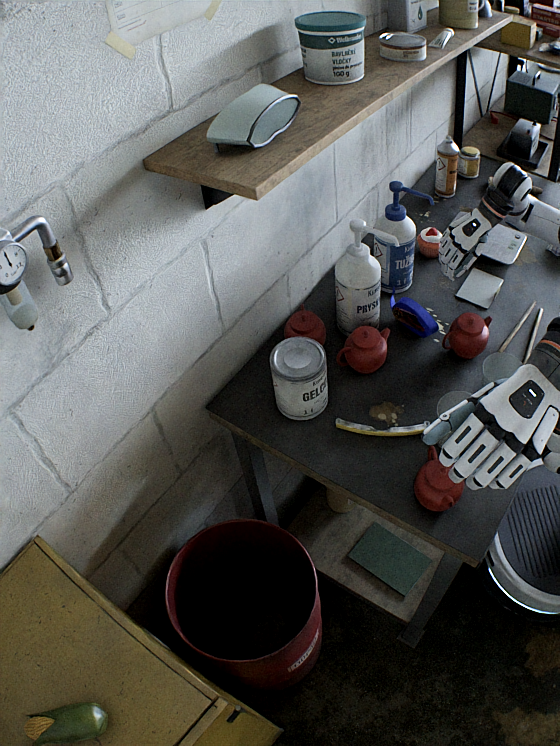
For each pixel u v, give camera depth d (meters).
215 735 0.714
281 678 1.365
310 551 1.661
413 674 1.498
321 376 1.054
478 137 1.892
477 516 0.935
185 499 1.290
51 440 0.849
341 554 1.641
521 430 0.456
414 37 0.964
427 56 0.973
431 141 1.671
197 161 0.735
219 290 1.070
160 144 0.784
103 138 0.693
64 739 0.609
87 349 0.842
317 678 1.536
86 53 0.601
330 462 1.054
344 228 1.400
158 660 0.725
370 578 1.576
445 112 1.680
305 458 1.067
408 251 1.242
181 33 0.707
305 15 0.854
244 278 1.123
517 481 0.966
